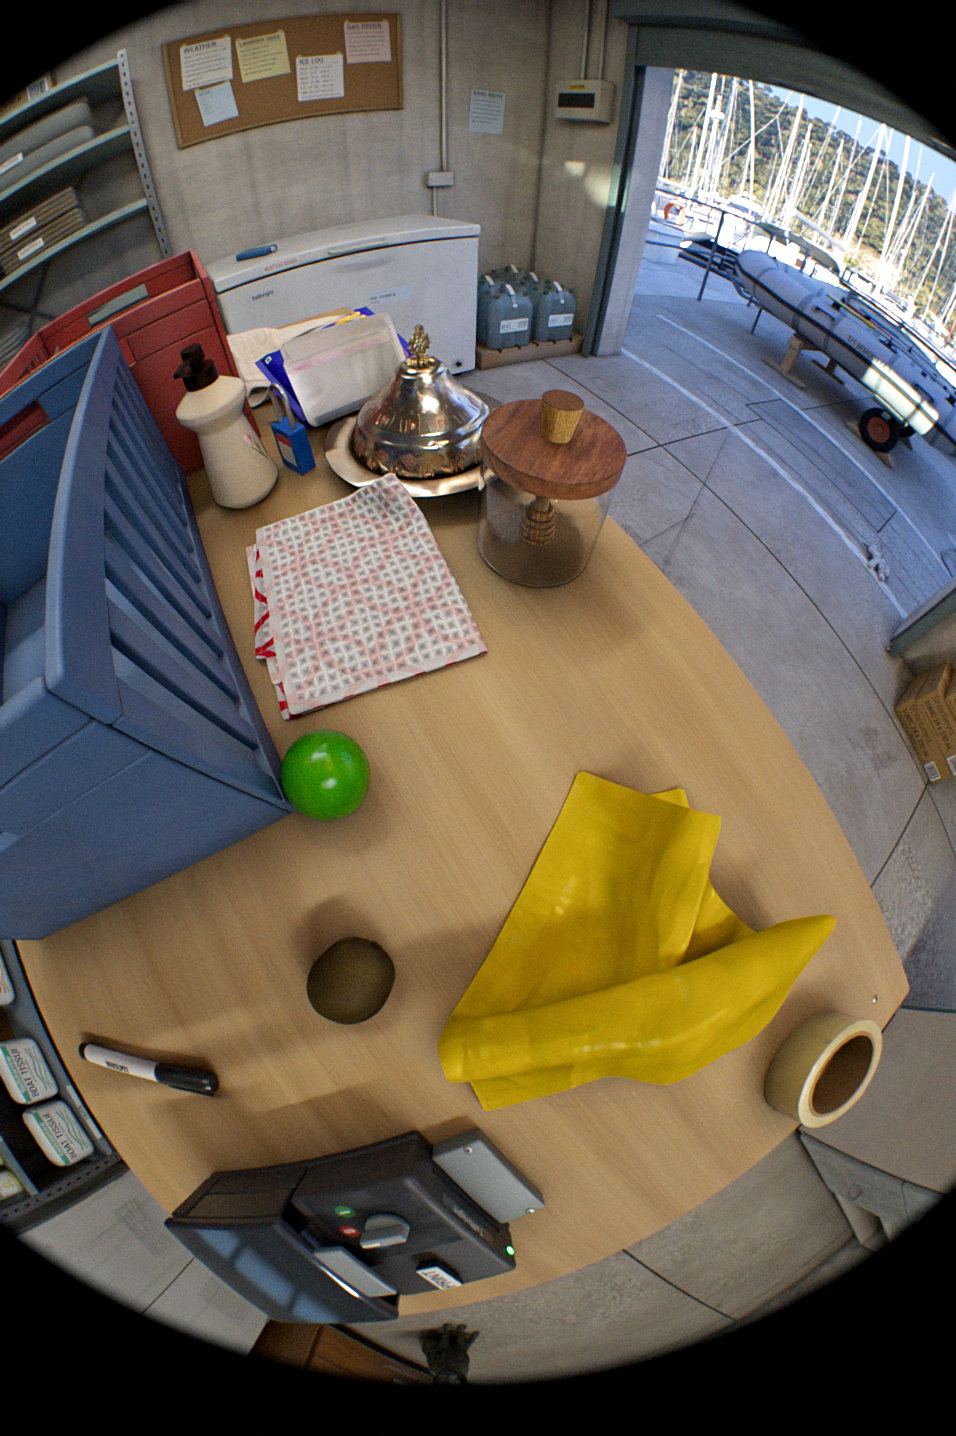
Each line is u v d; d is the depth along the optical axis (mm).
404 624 330
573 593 356
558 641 337
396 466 372
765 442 1871
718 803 281
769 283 1928
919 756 1098
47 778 104
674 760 296
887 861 955
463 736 305
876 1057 130
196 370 273
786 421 2023
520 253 1923
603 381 2006
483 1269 81
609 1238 114
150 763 136
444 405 348
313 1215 104
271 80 492
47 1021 178
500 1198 139
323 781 235
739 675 325
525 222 1720
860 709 1205
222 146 729
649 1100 185
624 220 1321
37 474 281
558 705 315
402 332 1579
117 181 606
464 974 236
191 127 557
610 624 344
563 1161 165
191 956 231
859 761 1121
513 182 1440
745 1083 179
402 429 351
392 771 294
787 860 258
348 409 413
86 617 107
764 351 2600
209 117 550
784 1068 167
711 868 261
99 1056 166
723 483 1671
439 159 1204
